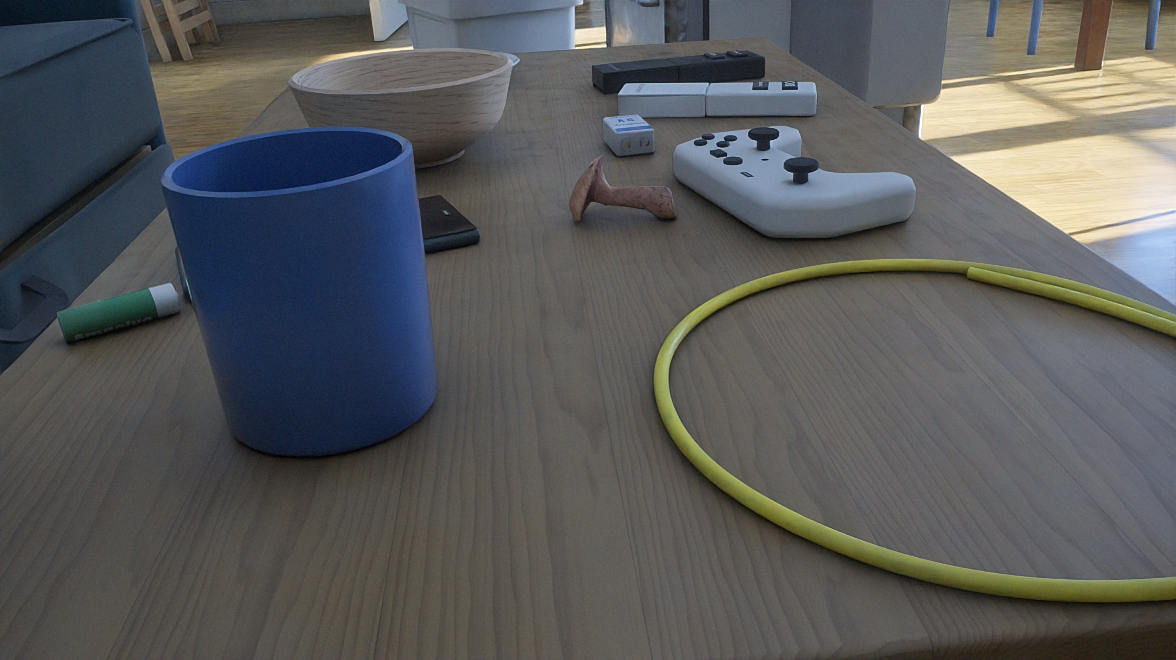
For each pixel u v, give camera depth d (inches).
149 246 21.13
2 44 46.76
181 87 126.91
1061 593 9.76
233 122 106.42
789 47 50.83
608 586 10.45
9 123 40.81
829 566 10.56
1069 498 11.42
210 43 161.37
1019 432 12.76
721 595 10.23
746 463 12.44
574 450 12.92
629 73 32.58
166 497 12.38
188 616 10.33
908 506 11.45
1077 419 12.97
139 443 13.62
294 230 11.52
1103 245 61.91
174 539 11.57
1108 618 9.64
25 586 10.90
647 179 23.73
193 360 15.93
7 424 14.29
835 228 19.19
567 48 70.70
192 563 11.14
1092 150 80.96
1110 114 91.29
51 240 44.06
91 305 16.79
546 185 23.69
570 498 11.94
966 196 21.44
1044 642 9.54
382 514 11.83
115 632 10.15
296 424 12.69
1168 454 12.13
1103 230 64.28
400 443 13.29
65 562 11.26
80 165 47.17
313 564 11.02
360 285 12.18
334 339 12.26
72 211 49.21
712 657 9.44
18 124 41.56
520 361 15.32
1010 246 18.66
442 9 67.02
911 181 19.80
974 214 20.37
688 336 15.82
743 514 11.48
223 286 11.92
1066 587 9.76
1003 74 109.27
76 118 47.12
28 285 40.76
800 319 16.19
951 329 15.58
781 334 15.72
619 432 13.27
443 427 13.62
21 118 41.85
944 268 17.55
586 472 12.43
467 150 27.03
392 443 13.30
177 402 14.65
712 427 13.26
